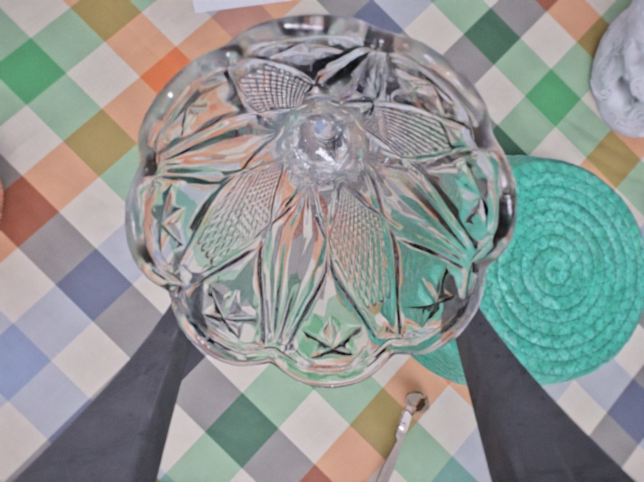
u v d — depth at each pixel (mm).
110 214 459
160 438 125
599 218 394
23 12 470
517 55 540
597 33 558
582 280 387
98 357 442
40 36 470
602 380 507
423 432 475
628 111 517
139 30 484
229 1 500
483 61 533
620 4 567
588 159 537
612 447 500
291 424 459
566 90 543
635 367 514
